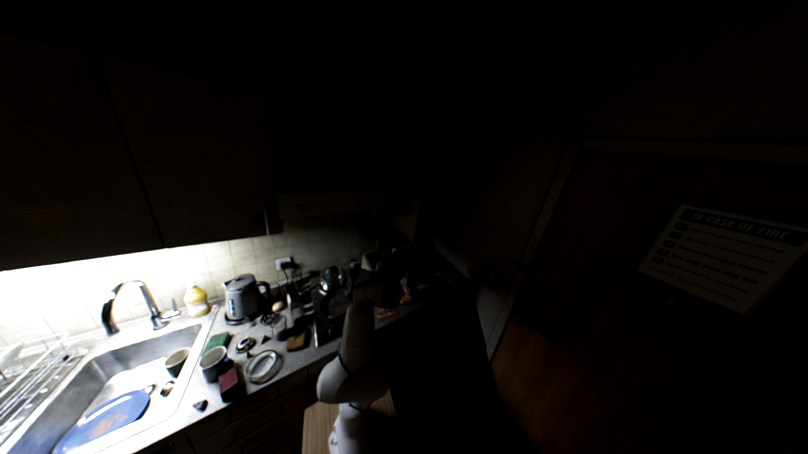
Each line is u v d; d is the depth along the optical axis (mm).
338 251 1359
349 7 759
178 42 685
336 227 1284
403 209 1283
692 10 575
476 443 1197
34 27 542
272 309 1018
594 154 793
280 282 1198
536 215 1003
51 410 608
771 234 502
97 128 488
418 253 1671
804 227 469
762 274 515
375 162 961
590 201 814
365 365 622
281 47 838
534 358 1061
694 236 601
